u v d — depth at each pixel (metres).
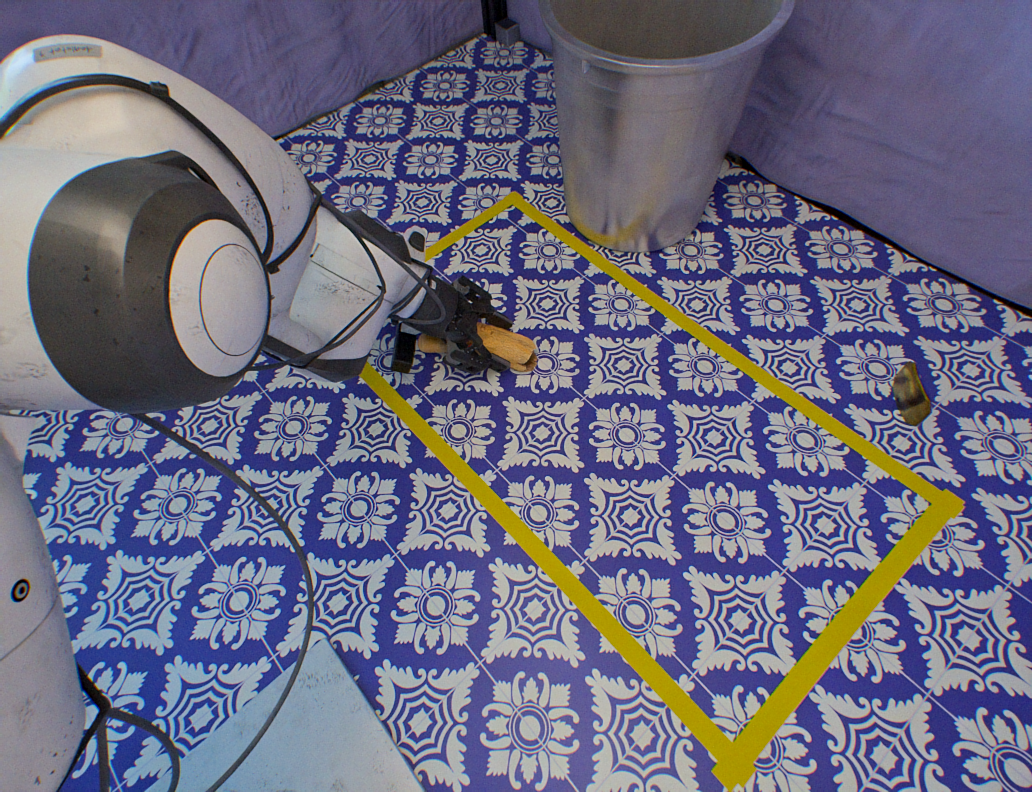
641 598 0.719
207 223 0.257
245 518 0.796
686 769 0.631
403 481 0.813
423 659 0.695
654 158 0.837
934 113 0.860
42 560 0.262
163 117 0.313
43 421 0.889
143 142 0.306
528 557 0.751
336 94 1.247
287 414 0.877
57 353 0.233
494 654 0.694
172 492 0.820
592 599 0.721
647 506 0.779
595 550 0.752
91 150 0.292
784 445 0.817
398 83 1.305
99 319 0.229
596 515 0.775
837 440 0.818
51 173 0.245
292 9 1.109
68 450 0.862
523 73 1.307
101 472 0.841
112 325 0.230
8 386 0.249
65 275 0.225
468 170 1.150
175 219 0.244
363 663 0.696
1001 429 0.818
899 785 0.621
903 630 0.693
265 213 0.371
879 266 0.976
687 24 0.943
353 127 1.231
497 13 1.337
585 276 0.995
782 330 0.919
